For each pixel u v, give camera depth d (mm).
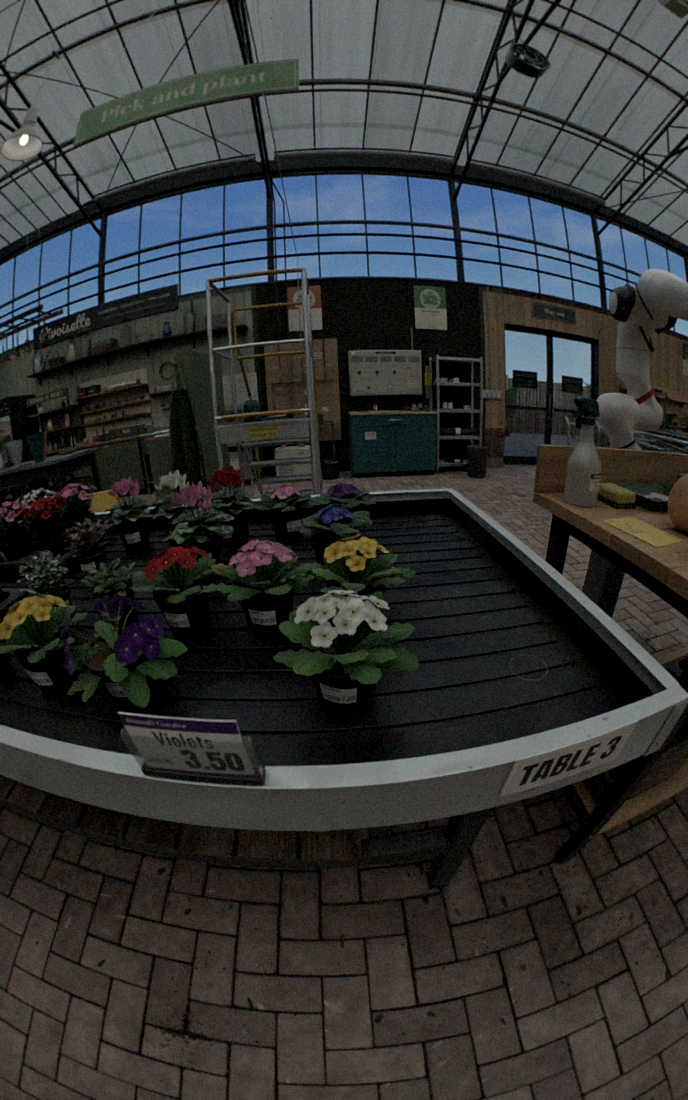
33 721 383
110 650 445
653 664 353
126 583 673
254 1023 296
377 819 305
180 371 2490
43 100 1263
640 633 1522
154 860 703
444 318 4899
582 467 698
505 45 1271
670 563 439
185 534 767
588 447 692
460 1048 210
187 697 475
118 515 921
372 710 452
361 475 5211
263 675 529
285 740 408
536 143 2993
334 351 5029
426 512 1232
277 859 519
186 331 4614
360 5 1050
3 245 3527
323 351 4969
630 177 2978
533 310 4830
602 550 658
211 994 356
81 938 398
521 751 287
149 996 306
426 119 2937
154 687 474
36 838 644
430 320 4908
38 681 417
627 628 1583
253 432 2268
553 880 595
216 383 3196
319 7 1011
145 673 422
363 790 281
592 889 526
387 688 490
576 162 3126
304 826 306
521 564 735
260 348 4972
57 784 290
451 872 607
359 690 423
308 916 598
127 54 1166
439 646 570
